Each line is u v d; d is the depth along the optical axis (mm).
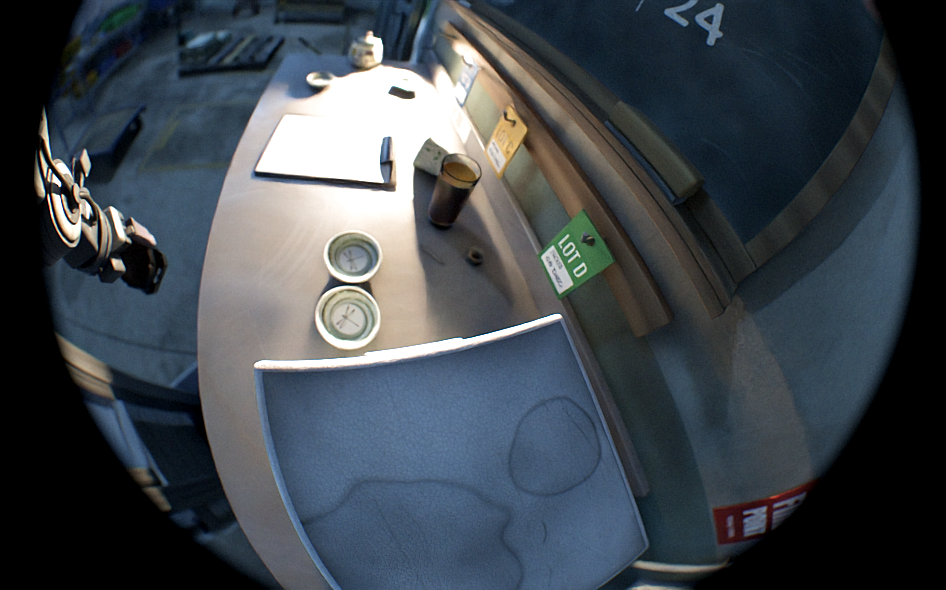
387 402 155
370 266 404
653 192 214
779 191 147
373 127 645
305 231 404
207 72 1656
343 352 309
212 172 1171
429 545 75
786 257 146
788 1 83
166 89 1300
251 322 271
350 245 415
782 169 143
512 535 93
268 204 401
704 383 207
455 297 436
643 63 278
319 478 92
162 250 738
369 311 355
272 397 119
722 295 150
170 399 235
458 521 98
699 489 131
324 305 328
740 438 126
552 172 445
